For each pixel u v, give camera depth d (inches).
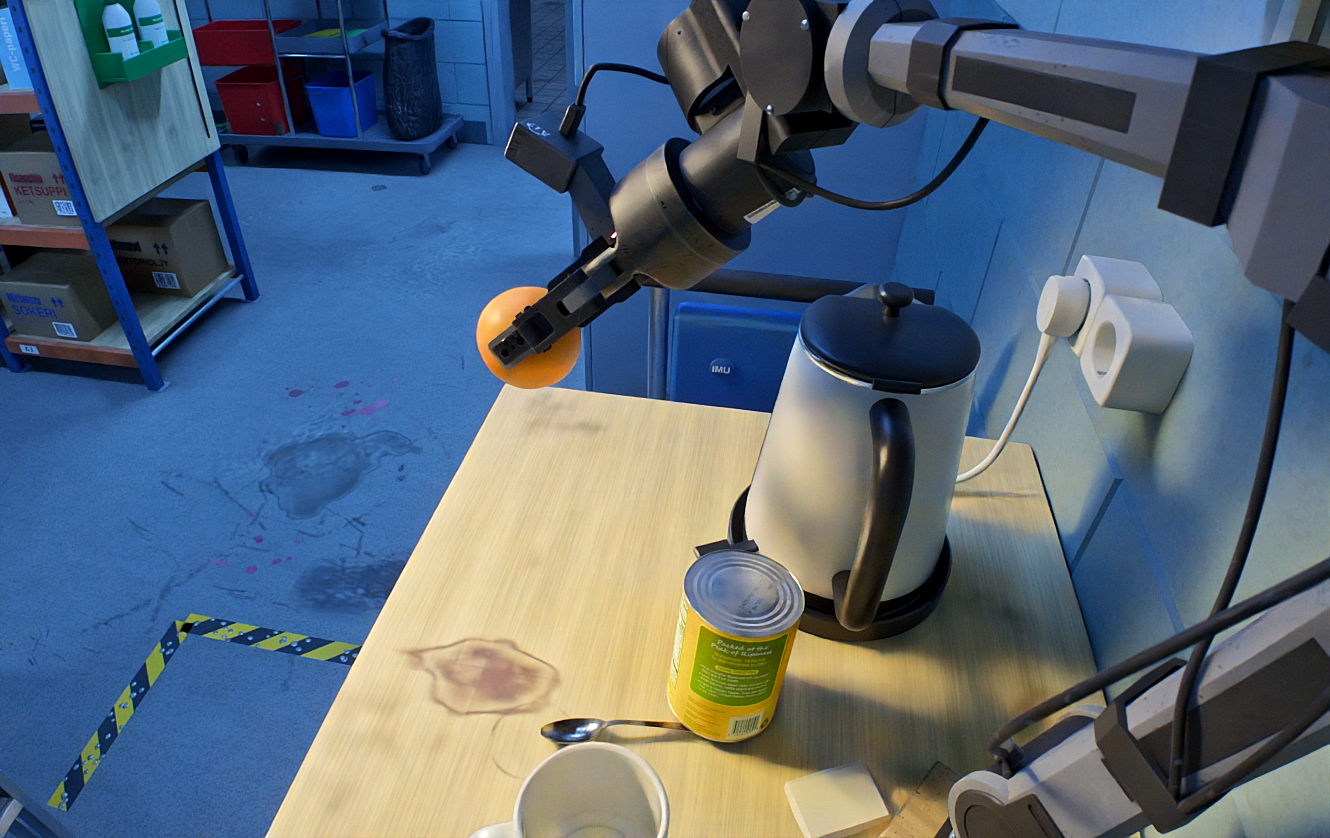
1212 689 9.49
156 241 92.89
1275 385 8.96
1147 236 22.99
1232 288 18.19
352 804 18.83
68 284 85.06
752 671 18.75
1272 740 8.11
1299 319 6.91
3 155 74.52
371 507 76.75
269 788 54.16
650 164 16.85
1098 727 11.51
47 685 59.16
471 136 157.40
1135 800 10.79
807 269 71.88
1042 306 23.86
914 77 11.26
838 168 65.75
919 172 62.41
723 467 29.11
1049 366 30.18
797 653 22.81
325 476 79.99
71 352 88.80
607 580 24.73
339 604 67.33
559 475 28.49
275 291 109.47
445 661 22.22
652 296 35.26
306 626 65.43
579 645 22.80
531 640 22.88
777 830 18.75
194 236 96.24
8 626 63.29
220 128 160.99
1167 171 8.16
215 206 132.58
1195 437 19.27
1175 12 21.82
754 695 19.33
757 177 15.90
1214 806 16.11
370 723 20.59
